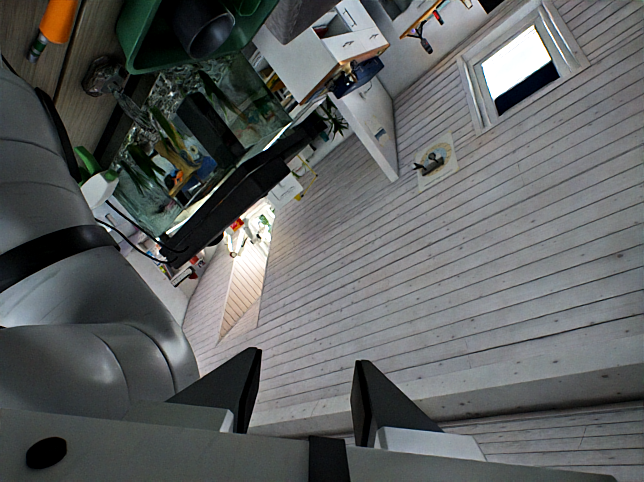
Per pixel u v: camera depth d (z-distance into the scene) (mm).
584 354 1831
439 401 2292
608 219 2198
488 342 2451
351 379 3254
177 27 619
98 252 175
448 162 3424
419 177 3649
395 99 4599
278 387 4034
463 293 2744
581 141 2523
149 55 664
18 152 167
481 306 2593
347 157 4934
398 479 72
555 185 2538
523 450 1653
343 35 3078
